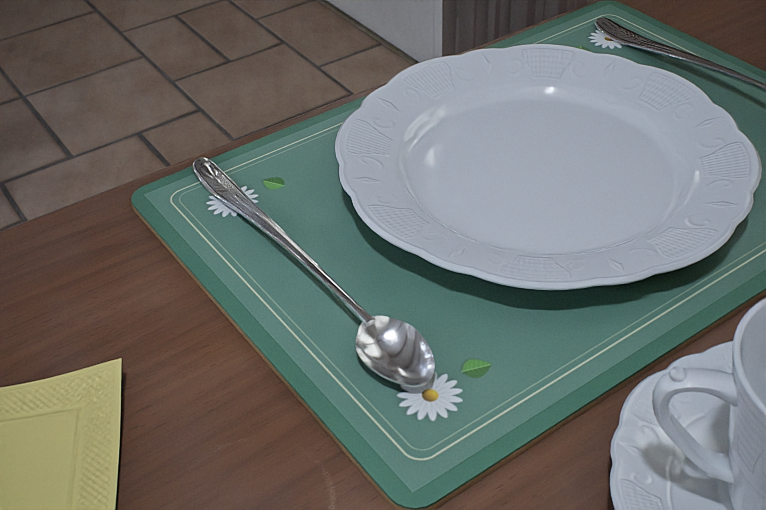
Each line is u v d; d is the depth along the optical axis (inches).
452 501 14.32
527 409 15.32
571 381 15.74
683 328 16.58
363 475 14.73
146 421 15.67
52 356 16.84
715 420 14.77
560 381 15.75
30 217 67.97
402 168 19.78
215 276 17.98
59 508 14.32
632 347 16.26
